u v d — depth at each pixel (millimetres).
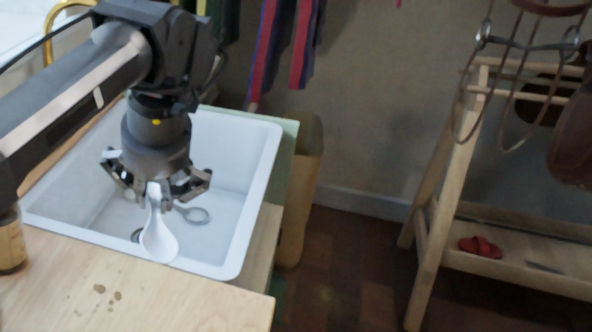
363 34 2066
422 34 1980
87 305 797
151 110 467
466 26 1909
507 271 1652
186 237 1275
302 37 1398
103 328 758
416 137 2156
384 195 2324
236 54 2320
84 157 1234
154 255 596
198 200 1409
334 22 2092
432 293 1964
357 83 2159
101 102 363
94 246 916
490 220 1924
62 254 899
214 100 2210
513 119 1979
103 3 422
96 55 376
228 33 1818
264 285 1173
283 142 1348
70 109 333
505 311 1884
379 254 2157
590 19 1752
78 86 343
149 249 604
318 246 2205
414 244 2209
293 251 2000
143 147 511
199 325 760
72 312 785
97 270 863
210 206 1385
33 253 902
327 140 2321
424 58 2014
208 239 1267
